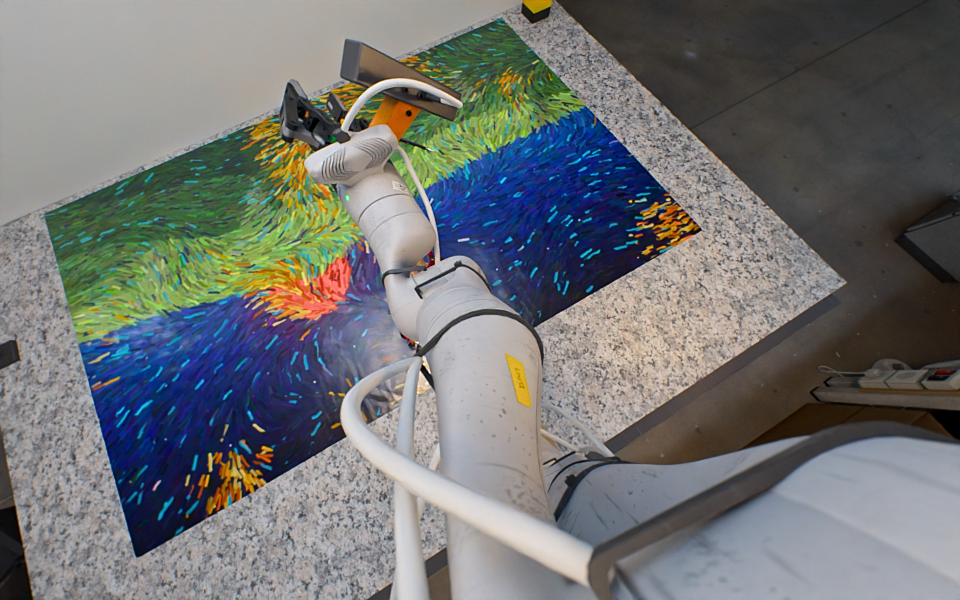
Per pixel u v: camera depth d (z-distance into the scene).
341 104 0.418
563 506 0.190
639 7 2.257
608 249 0.825
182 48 0.750
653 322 0.771
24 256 0.845
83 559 0.650
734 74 2.071
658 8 2.251
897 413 1.163
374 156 0.311
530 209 0.861
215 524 0.664
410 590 0.062
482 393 0.127
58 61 0.669
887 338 1.580
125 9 0.655
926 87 2.018
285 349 0.764
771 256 0.814
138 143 0.869
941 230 1.551
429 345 0.179
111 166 0.884
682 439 1.465
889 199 1.798
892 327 1.595
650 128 0.932
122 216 0.874
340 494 0.676
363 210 0.329
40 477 0.694
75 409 0.733
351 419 0.093
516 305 0.787
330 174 0.305
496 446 0.105
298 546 0.651
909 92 2.009
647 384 0.730
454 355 0.152
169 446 0.707
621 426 0.706
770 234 0.832
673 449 1.454
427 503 0.669
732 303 0.781
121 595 0.632
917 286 1.653
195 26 0.729
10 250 0.851
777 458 0.059
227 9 0.731
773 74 2.067
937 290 1.645
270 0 0.755
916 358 1.551
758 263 0.809
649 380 0.733
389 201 0.325
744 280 0.797
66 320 0.794
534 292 0.795
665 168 0.893
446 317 0.192
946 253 1.578
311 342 0.768
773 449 0.070
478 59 1.017
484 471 0.093
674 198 0.866
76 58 0.679
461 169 0.901
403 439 0.104
